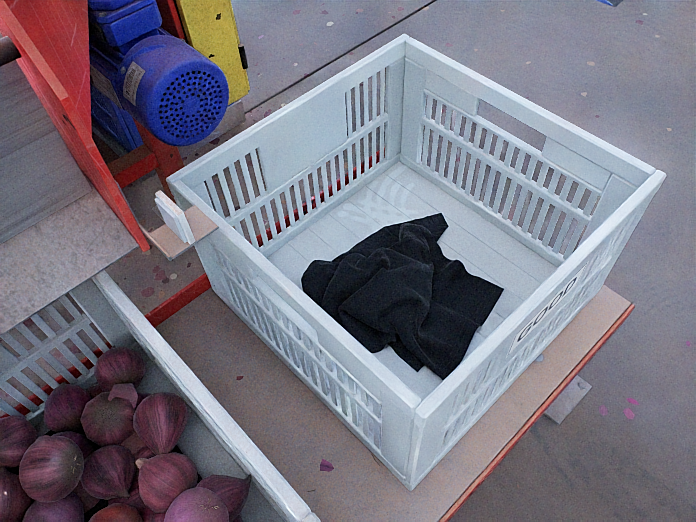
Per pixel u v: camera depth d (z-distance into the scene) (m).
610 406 1.040
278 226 0.894
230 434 0.471
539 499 0.950
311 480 0.690
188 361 0.789
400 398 0.488
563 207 0.759
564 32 1.733
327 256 0.867
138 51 0.712
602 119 1.497
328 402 0.711
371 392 0.549
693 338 1.115
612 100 1.540
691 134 1.452
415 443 0.534
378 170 0.951
